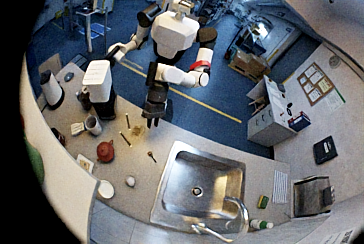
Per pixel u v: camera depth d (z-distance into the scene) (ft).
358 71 3.053
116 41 6.441
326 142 3.827
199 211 1.850
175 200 1.828
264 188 2.320
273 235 1.040
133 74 5.822
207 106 7.166
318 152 3.989
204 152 2.299
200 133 5.851
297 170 4.746
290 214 1.972
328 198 1.753
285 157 5.949
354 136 2.671
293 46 11.333
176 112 5.903
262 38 17.704
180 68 8.053
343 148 2.995
